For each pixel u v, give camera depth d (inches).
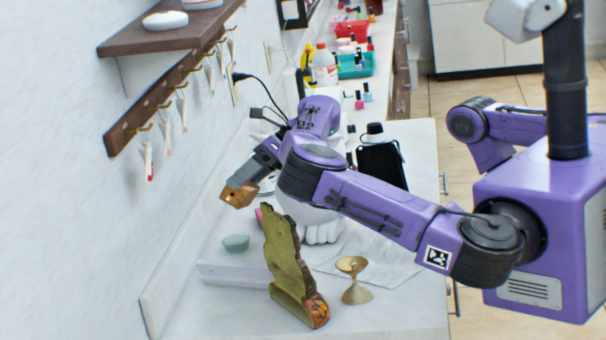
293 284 65.82
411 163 92.52
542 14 54.41
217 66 93.62
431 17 231.47
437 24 232.07
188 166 79.57
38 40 52.32
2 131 46.97
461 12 230.15
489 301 59.22
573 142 57.27
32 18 51.84
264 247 66.99
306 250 76.32
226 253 77.74
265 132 108.37
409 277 69.33
